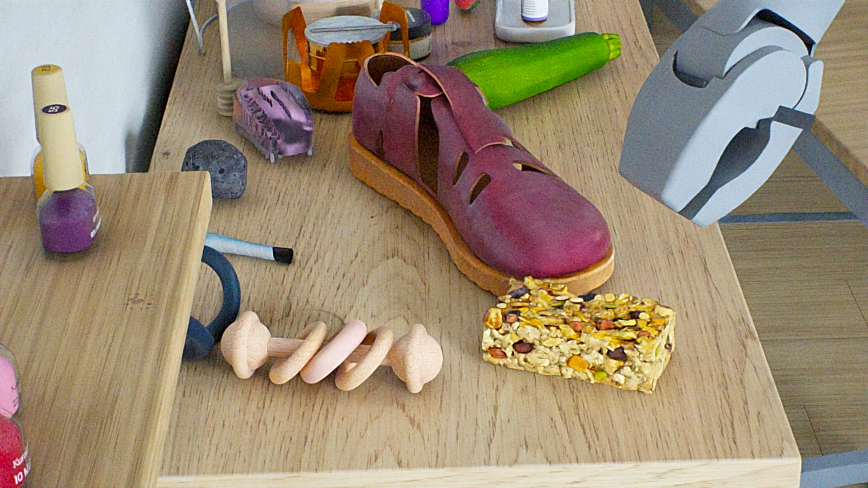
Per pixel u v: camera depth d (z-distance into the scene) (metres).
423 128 1.422
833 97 1.498
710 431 1.090
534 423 1.102
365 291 1.253
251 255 1.296
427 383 1.145
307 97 1.528
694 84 1.126
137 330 0.773
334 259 1.296
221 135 1.493
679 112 1.118
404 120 1.338
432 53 1.648
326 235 1.329
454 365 1.163
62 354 0.756
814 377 2.758
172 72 1.753
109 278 0.815
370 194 1.389
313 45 1.530
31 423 0.710
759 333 2.878
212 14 1.750
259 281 1.268
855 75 1.540
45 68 0.857
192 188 0.897
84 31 1.288
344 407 1.121
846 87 1.517
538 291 1.172
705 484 1.070
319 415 1.114
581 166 1.427
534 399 1.126
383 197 1.384
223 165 1.363
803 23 1.109
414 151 1.336
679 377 1.145
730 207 1.132
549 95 1.556
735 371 1.151
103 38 1.366
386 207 1.369
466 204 1.273
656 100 1.142
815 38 1.122
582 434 1.090
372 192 1.392
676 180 1.109
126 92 1.468
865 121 1.454
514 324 1.142
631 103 1.538
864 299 2.969
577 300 1.162
